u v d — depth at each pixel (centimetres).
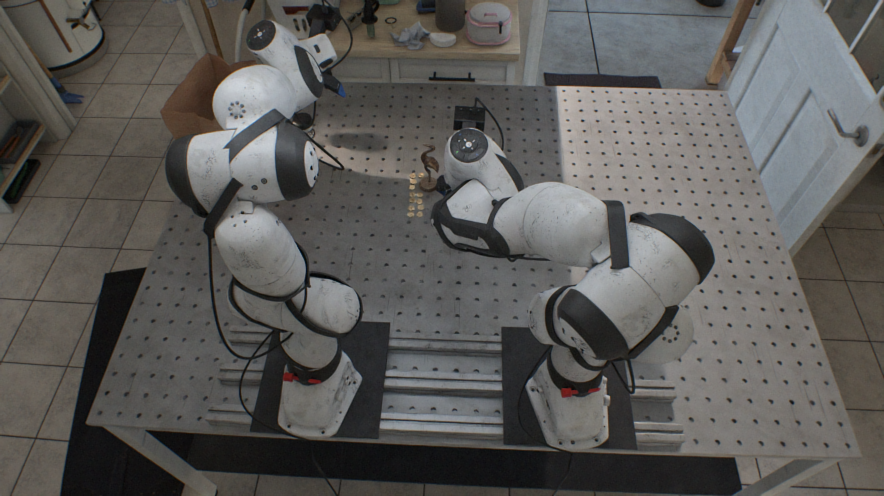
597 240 73.3
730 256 159.4
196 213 83.4
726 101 197.4
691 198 172.0
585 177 177.7
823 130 186.9
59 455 211.2
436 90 203.2
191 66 347.3
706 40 352.8
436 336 142.4
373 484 203.7
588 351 72.3
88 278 257.8
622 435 126.5
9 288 255.4
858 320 237.4
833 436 129.5
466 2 220.1
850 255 256.7
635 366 140.9
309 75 113.5
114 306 247.2
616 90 201.6
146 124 317.5
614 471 182.3
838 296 244.4
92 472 205.7
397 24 212.3
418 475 182.9
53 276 258.8
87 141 310.7
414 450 187.6
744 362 140.8
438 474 183.0
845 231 264.7
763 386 137.0
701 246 70.3
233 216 82.6
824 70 186.1
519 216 83.4
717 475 180.6
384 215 170.4
